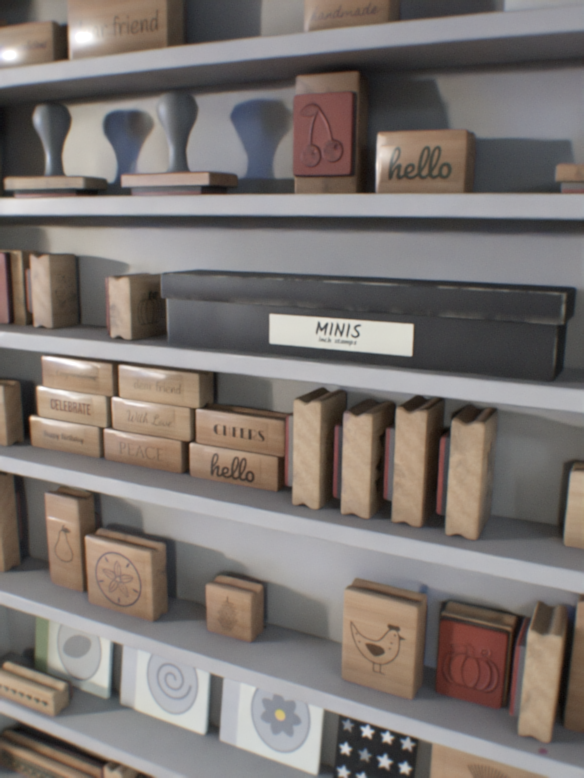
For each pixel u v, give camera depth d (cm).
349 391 50.1
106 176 55.7
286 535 54.6
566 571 39.6
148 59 45.1
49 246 59.5
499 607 48.2
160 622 56.6
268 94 48.7
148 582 55.9
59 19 55.0
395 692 47.9
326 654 52.6
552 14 34.8
